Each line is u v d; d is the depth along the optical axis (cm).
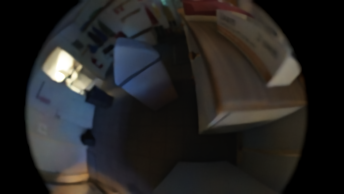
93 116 166.4
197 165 60.4
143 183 82.3
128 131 113.8
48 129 48.7
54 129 65.6
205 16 9.3
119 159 104.8
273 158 13.1
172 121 96.7
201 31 9.5
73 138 113.4
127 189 84.6
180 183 32.7
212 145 74.1
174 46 143.2
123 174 94.8
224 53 6.8
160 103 96.1
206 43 8.1
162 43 165.3
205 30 9.4
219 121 17.3
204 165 58.3
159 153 89.7
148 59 45.6
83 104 142.0
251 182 15.7
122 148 108.7
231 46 6.7
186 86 104.8
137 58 41.9
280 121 13.2
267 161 16.9
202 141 79.0
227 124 20.5
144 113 113.4
